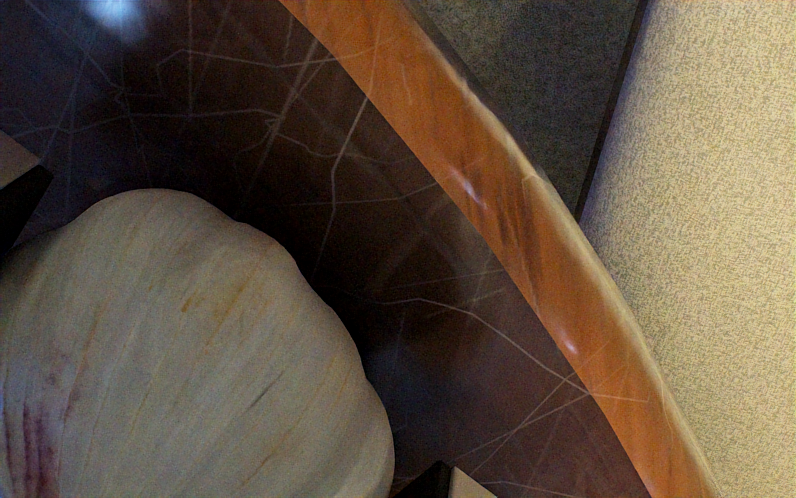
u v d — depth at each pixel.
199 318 0.070
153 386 0.067
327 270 0.101
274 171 0.096
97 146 0.097
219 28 0.089
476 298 0.101
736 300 0.391
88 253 0.074
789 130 0.353
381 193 0.096
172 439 0.068
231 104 0.093
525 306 0.100
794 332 0.394
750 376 0.408
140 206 0.079
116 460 0.067
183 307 0.070
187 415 0.069
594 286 0.105
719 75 0.353
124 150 0.097
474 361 0.105
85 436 0.067
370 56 0.090
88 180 0.099
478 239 0.097
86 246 0.075
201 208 0.083
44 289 0.073
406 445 0.112
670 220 0.384
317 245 0.100
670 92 0.363
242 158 0.096
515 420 0.108
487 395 0.107
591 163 0.472
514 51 0.822
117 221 0.077
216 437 0.069
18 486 0.067
